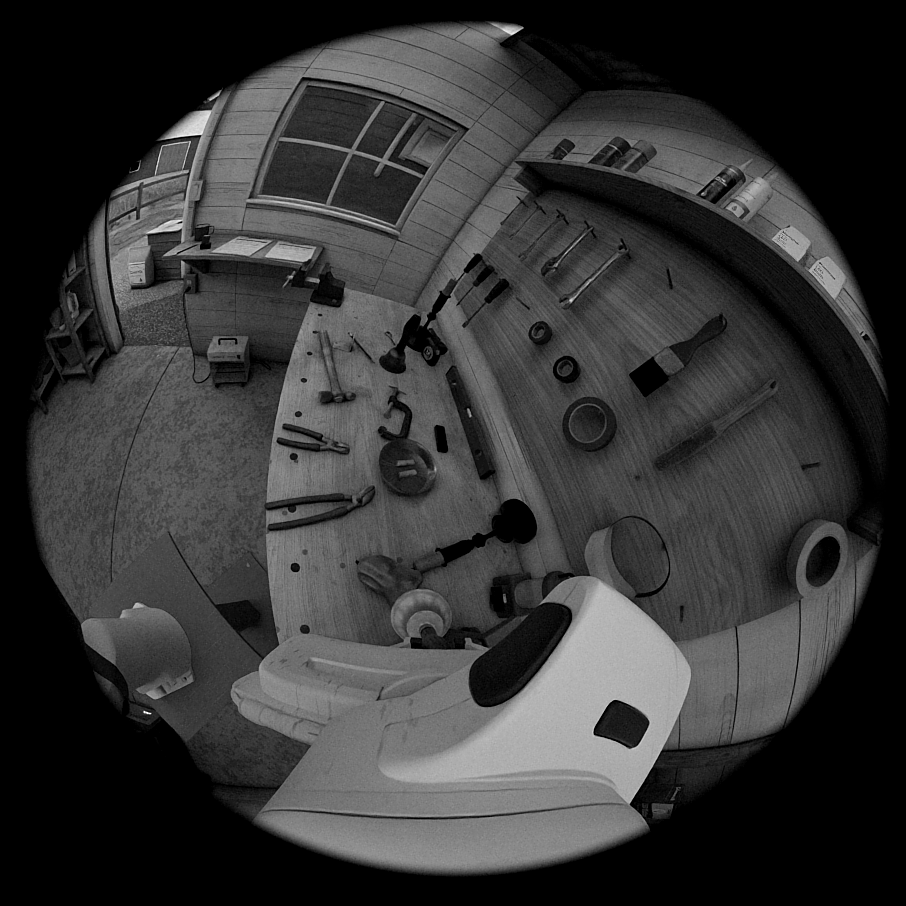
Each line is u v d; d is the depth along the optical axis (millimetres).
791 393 141
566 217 491
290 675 64
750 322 187
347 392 607
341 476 507
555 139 446
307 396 554
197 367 1059
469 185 808
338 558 415
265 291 1003
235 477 1000
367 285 1242
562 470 542
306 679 65
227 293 876
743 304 190
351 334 750
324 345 639
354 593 394
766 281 118
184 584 228
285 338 1350
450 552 504
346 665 90
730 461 246
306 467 470
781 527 148
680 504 318
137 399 676
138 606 124
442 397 839
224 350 981
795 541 110
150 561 193
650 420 377
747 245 105
